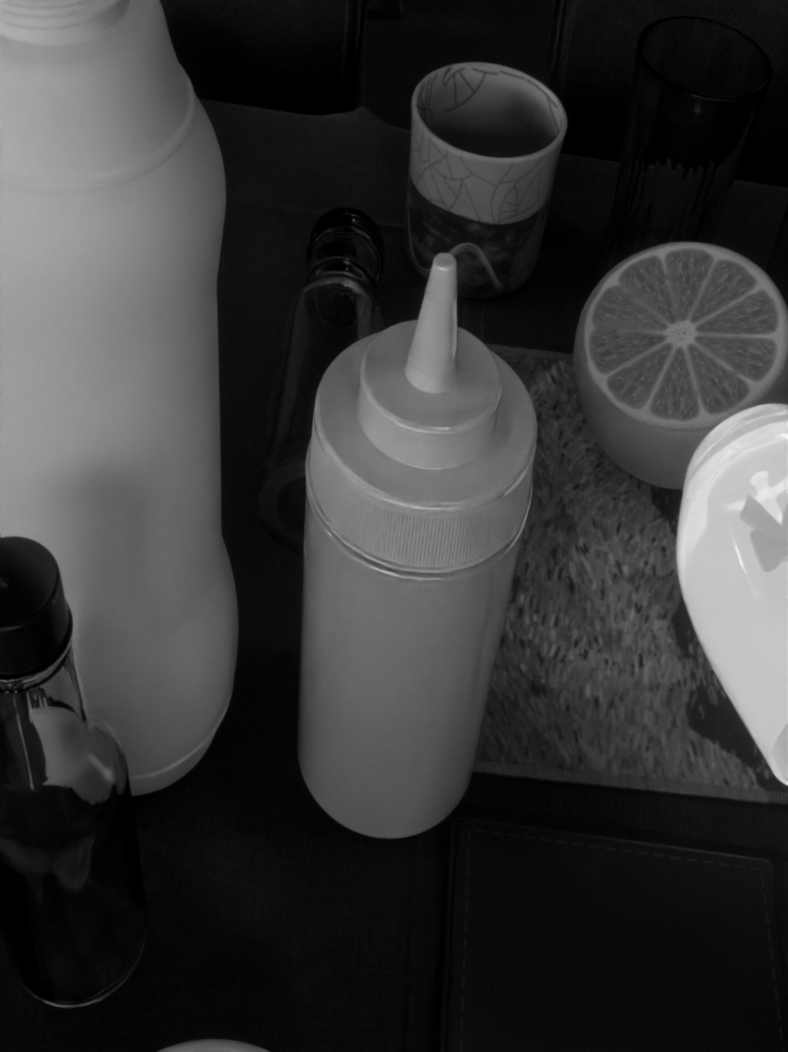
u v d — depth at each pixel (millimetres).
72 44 270
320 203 677
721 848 458
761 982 414
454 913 418
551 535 542
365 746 405
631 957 414
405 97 2166
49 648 295
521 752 473
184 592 382
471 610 363
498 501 338
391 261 652
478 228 601
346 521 345
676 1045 398
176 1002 403
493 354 369
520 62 2278
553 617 514
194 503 362
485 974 406
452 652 373
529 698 488
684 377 518
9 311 291
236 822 445
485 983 404
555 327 632
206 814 446
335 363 360
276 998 407
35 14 264
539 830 440
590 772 470
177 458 343
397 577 347
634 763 475
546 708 486
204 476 362
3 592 288
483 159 574
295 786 456
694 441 506
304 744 438
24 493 340
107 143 277
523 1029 396
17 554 296
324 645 387
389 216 676
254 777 457
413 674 376
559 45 839
